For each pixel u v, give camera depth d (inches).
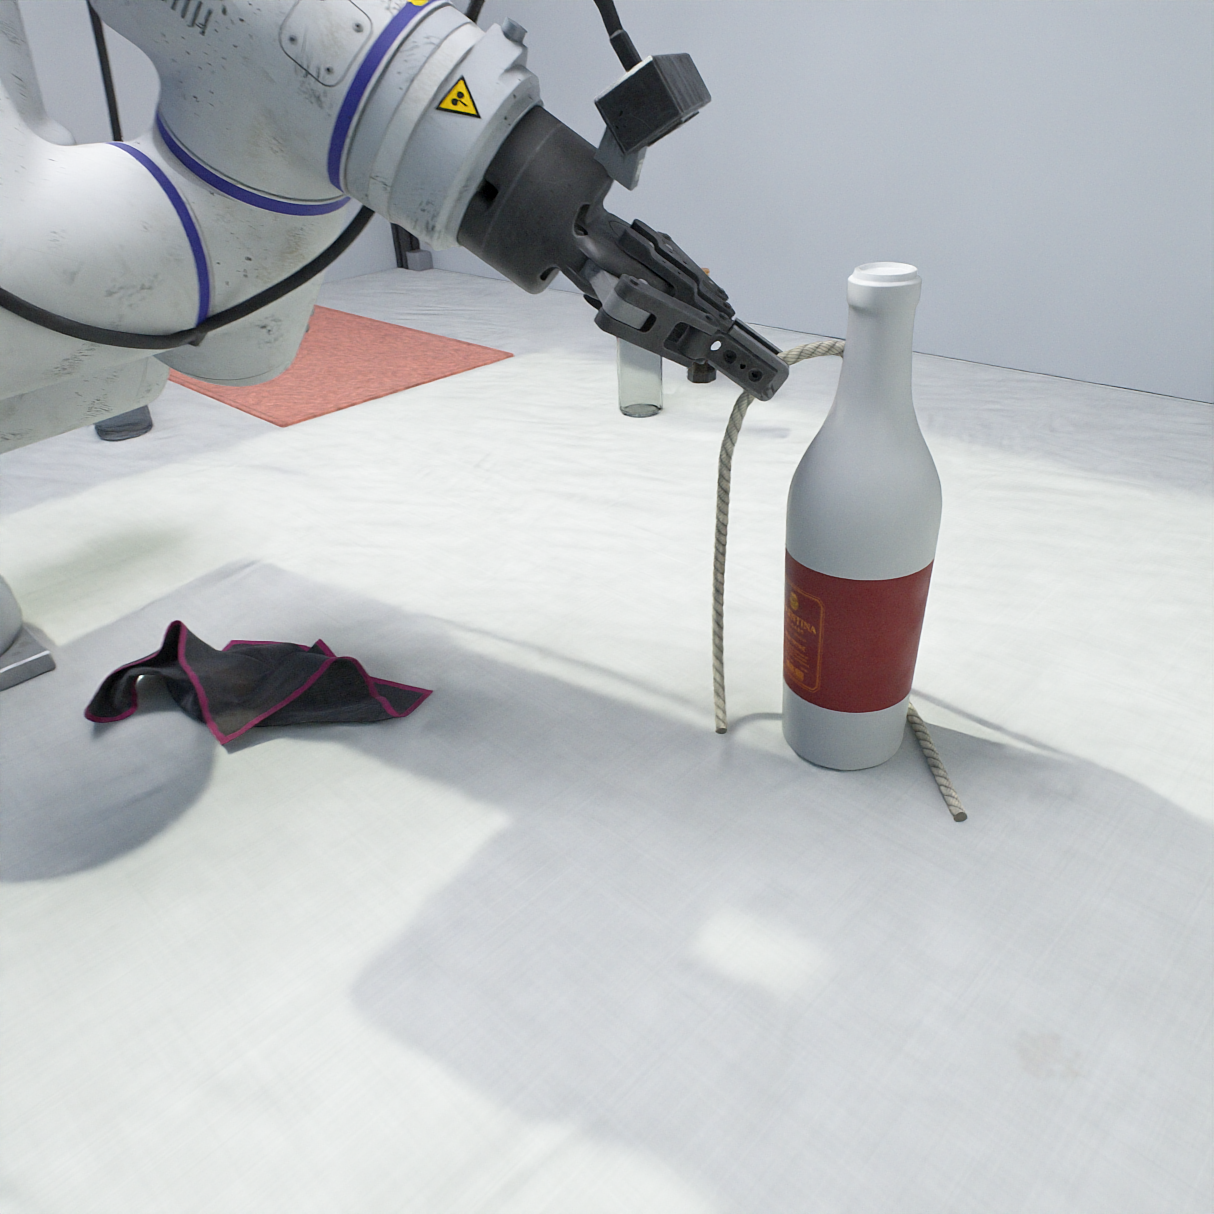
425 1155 14.94
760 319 57.61
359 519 35.89
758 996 17.14
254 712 24.59
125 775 23.40
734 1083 15.73
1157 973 17.17
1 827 21.97
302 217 18.96
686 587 30.22
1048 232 44.33
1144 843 19.90
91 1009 17.57
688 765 22.74
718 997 17.17
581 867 20.06
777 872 19.68
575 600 29.83
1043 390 45.00
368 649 27.91
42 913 19.65
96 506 38.17
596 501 36.31
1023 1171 14.31
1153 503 33.91
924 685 25.08
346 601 30.46
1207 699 24.01
